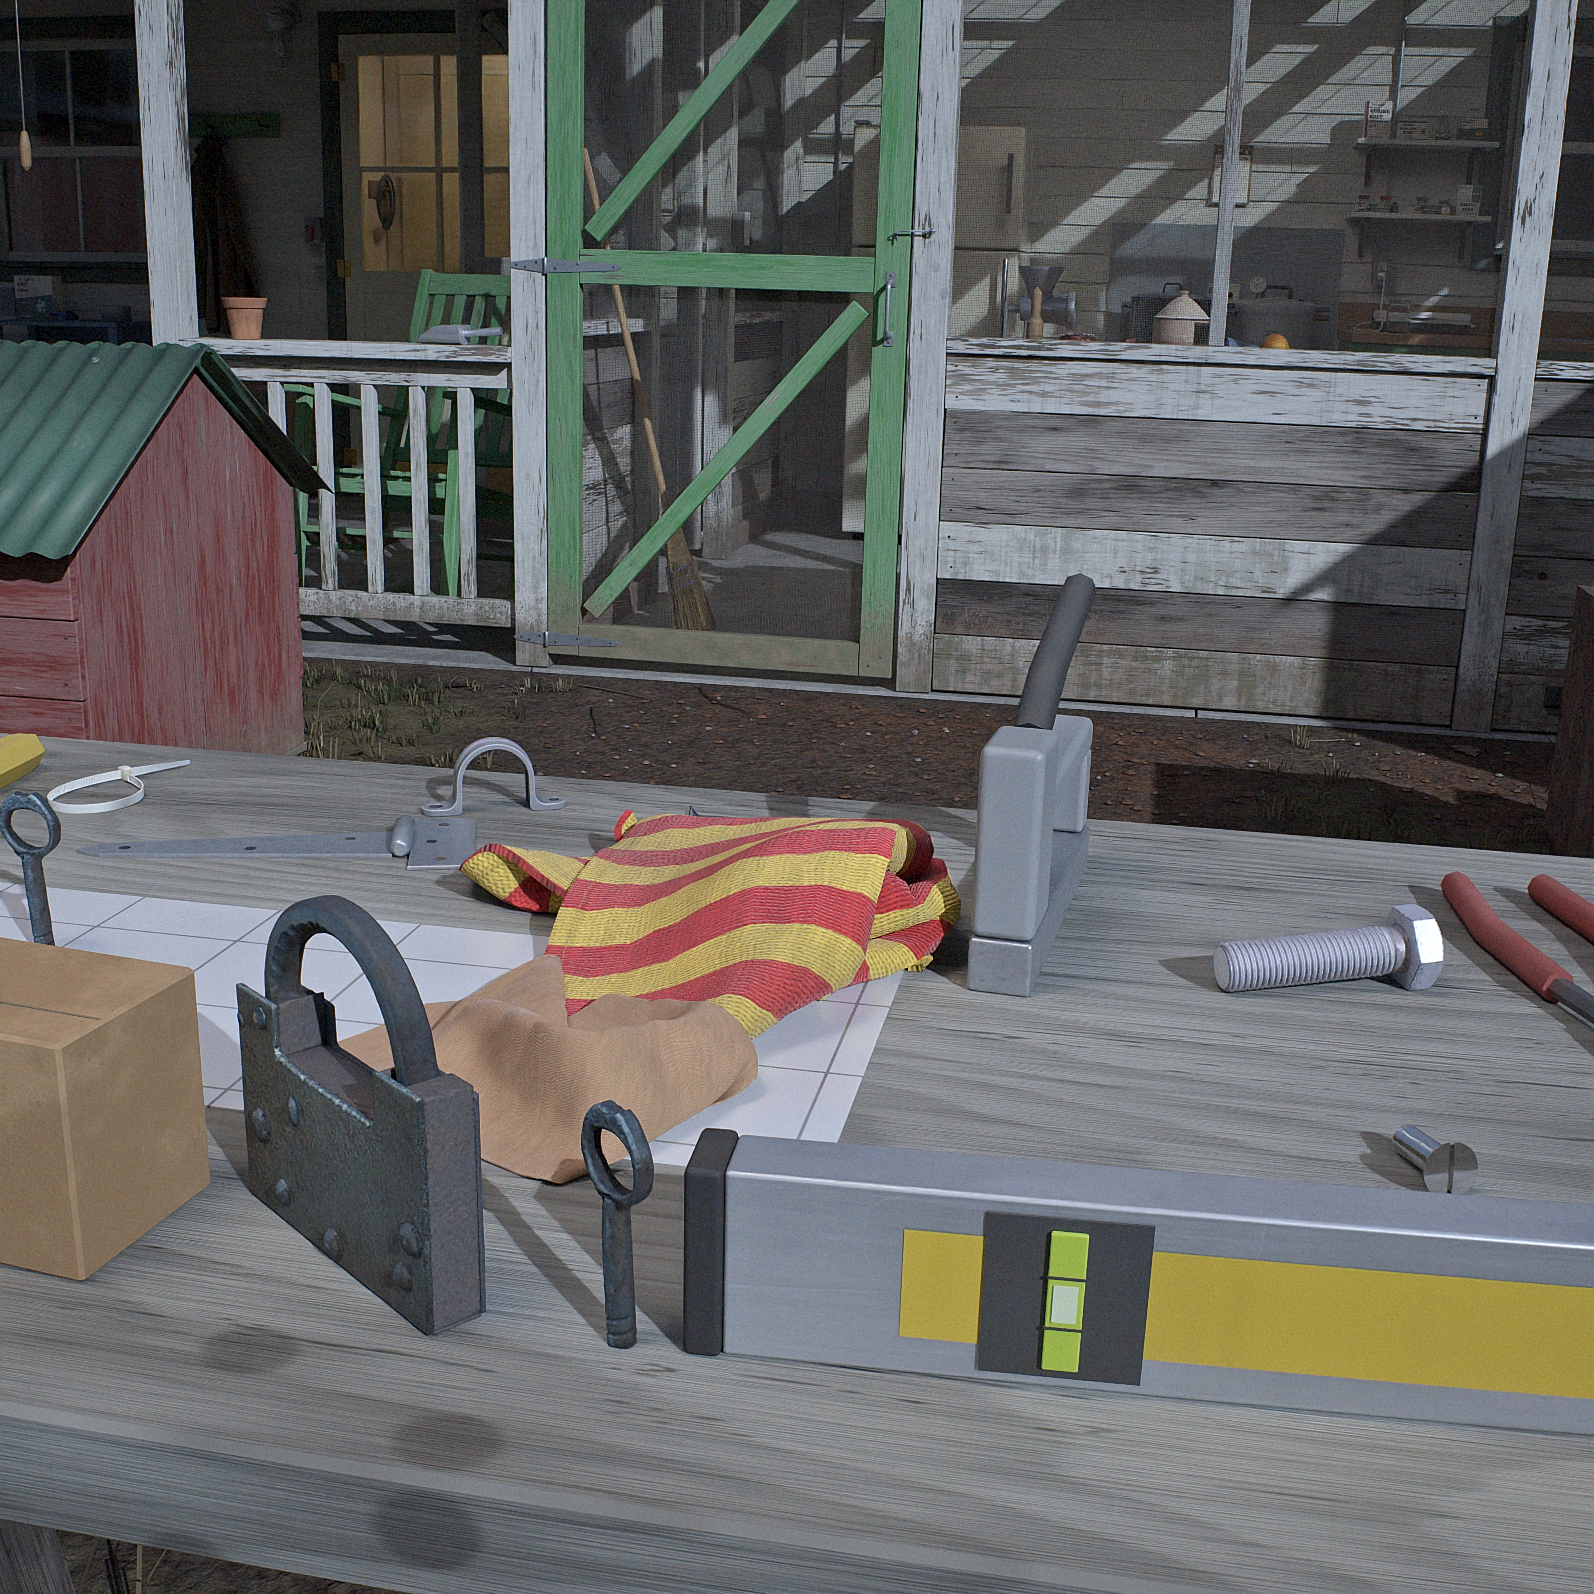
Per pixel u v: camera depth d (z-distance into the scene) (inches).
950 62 166.57
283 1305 18.61
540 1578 16.03
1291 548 172.93
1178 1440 16.81
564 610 187.94
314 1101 19.11
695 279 176.37
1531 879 33.54
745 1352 17.92
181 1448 16.43
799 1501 15.84
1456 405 166.62
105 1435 16.57
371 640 202.15
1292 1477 16.30
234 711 135.87
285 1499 16.35
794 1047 25.24
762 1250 17.58
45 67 372.32
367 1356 17.78
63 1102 18.29
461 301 222.38
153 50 180.54
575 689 180.74
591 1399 17.21
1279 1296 16.94
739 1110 23.27
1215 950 27.84
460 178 258.37
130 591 120.36
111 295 330.04
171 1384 17.20
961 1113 23.45
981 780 26.64
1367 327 289.38
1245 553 173.89
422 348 182.44
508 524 270.37
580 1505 15.77
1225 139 164.73
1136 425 172.69
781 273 174.67
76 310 332.13
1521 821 145.21
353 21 307.75
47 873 31.60
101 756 39.23
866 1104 23.63
